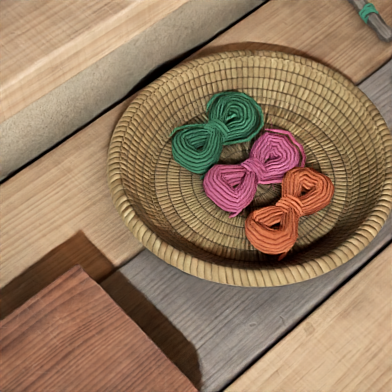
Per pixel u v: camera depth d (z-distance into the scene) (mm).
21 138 925
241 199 875
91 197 909
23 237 884
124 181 866
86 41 490
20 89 477
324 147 932
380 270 863
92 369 718
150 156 919
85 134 953
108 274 869
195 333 828
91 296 753
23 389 710
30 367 719
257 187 906
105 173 925
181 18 989
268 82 959
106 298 752
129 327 738
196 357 815
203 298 847
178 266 819
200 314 838
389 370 808
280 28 1034
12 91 474
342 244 825
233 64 952
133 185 880
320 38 1025
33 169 928
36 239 883
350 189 904
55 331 736
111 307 747
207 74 950
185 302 845
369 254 874
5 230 889
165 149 932
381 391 798
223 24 1055
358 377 805
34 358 724
